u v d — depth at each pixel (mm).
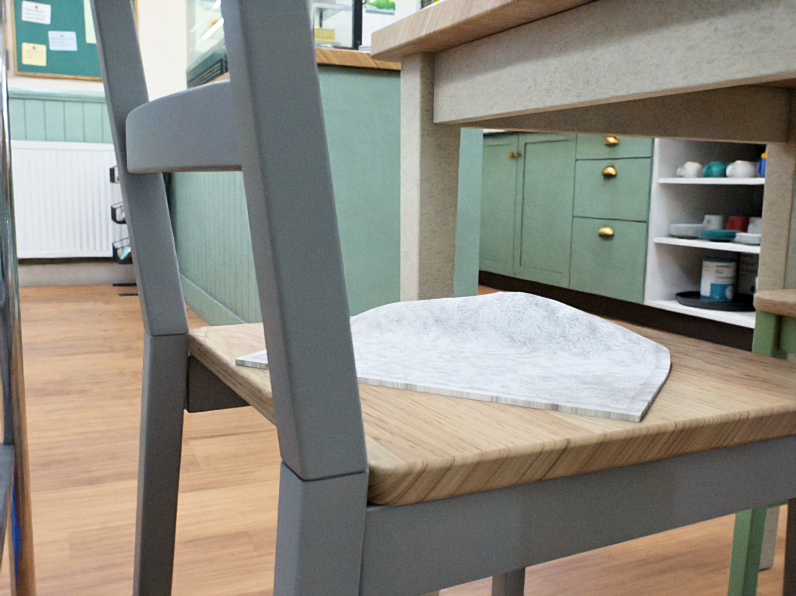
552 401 446
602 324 569
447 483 362
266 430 1830
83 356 2558
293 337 318
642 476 434
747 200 3371
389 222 2170
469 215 2268
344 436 335
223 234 2861
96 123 4230
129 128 514
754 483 480
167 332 635
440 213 878
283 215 309
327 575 340
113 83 591
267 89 299
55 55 4094
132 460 1618
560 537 411
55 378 2270
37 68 4069
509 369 523
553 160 3773
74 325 3096
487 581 1149
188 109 378
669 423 424
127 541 1255
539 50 664
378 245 2166
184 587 1117
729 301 3145
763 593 1129
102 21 582
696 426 429
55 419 1884
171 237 627
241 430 1826
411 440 387
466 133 2225
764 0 455
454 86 805
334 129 2068
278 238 309
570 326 571
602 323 571
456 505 377
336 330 326
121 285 4259
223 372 562
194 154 375
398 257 2196
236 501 1420
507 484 378
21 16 4006
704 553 1250
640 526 439
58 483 1489
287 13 299
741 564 1022
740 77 473
